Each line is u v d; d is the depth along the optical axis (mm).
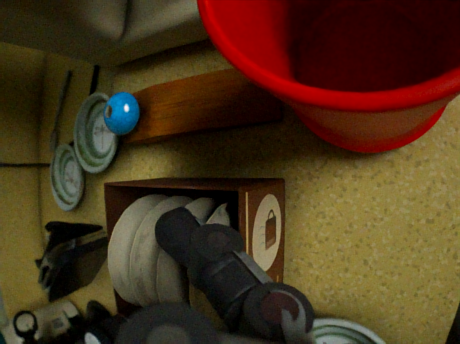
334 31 151
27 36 184
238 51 71
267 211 166
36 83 425
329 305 181
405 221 152
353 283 172
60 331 346
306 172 190
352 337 162
